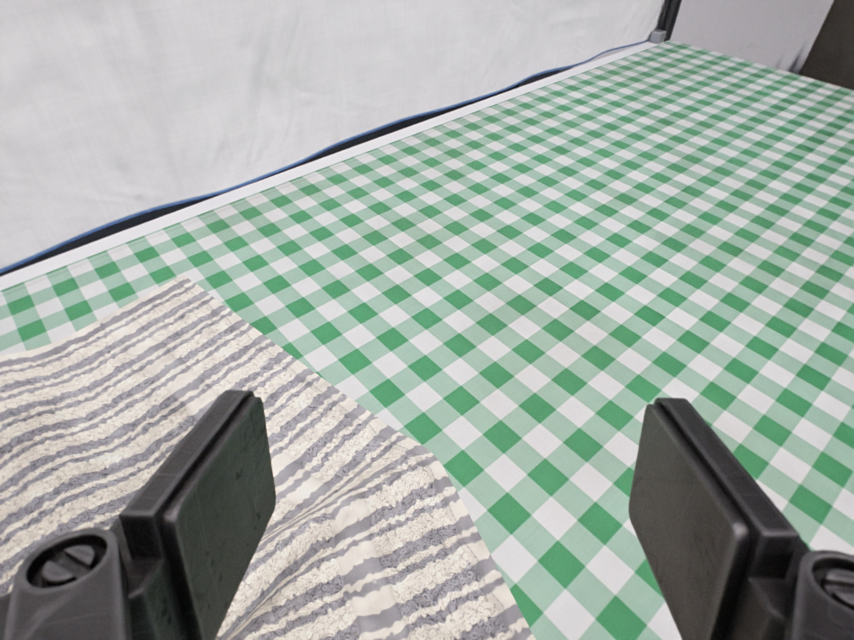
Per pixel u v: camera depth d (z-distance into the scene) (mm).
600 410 335
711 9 1324
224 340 371
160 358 358
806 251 460
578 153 588
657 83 747
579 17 745
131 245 458
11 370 334
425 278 428
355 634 238
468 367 360
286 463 301
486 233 474
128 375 347
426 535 272
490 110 671
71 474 280
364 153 584
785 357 368
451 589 253
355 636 238
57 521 257
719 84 749
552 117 658
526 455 311
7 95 378
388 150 589
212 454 88
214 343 368
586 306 405
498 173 554
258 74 483
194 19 423
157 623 73
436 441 317
